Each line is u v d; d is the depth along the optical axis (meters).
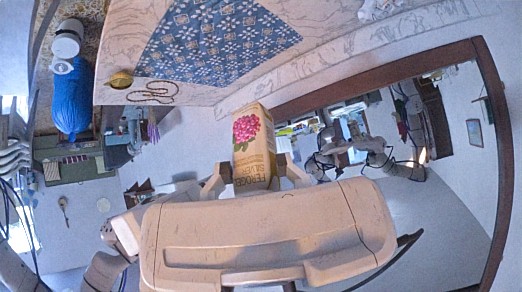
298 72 0.523
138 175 1.913
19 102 0.717
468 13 0.174
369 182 0.128
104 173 2.910
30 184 1.398
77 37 0.640
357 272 0.079
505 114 0.156
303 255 0.101
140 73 0.373
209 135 0.866
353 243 0.101
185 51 0.361
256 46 0.421
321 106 0.491
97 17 0.723
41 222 1.502
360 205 0.117
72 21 0.567
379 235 0.095
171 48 0.332
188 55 0.380
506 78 0.146
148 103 0.555
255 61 0.497
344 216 0.114
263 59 0.496
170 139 1.161
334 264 0.085
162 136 1.254
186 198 0.178
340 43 0.432
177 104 0.651
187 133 1.001
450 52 0.246
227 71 0.515
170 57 0.362
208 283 0.089
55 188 2.007
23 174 1.305
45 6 0.318
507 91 0.151
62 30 0.515
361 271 0.079
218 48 0.390
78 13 0.580
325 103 0.481
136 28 0.235
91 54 1.008
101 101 0.408
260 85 0.614
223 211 0.126
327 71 0.498
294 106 0.540
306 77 0.524
